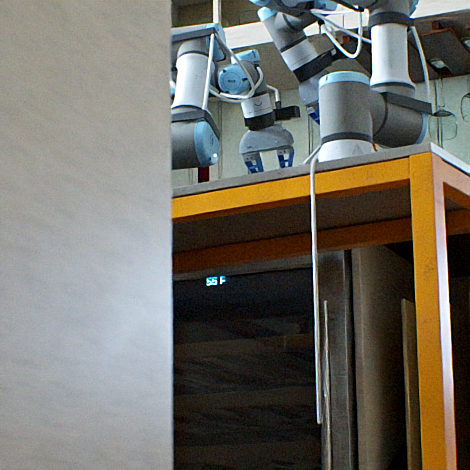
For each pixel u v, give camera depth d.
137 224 1.199
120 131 1.189
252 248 2.648
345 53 2.667
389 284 2.903
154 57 1.267
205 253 2.702
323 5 2.682
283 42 2.758
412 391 2.717
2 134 1.014
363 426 2.661
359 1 2.486
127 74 1.213
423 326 2.054
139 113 1.226
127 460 1.134
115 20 1.202
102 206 1.144
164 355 1.219
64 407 1.052
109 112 1.174
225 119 3.588
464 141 3.314
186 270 2.738
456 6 3.039
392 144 2.484
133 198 1.197
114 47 1.195
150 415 1.181
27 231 1.031
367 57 3.222
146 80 1.246
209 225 2.536
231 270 2.814
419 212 2.095
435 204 2.087
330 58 2.801
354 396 2.691
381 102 2.423
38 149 1.059
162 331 1.220
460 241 2.879
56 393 1.043
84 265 1.105
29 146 1.047
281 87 3.507
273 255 2.621
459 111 3.335
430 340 2.043
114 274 1.150
